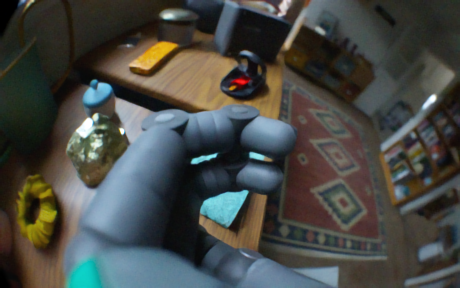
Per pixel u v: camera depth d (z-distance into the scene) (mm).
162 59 240
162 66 243
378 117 3327
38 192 67
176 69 250
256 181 82
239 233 159
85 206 107
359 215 1258
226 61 322
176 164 53
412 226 1581
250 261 61
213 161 86
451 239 1488
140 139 50
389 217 1437
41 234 52
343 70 2157
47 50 96
